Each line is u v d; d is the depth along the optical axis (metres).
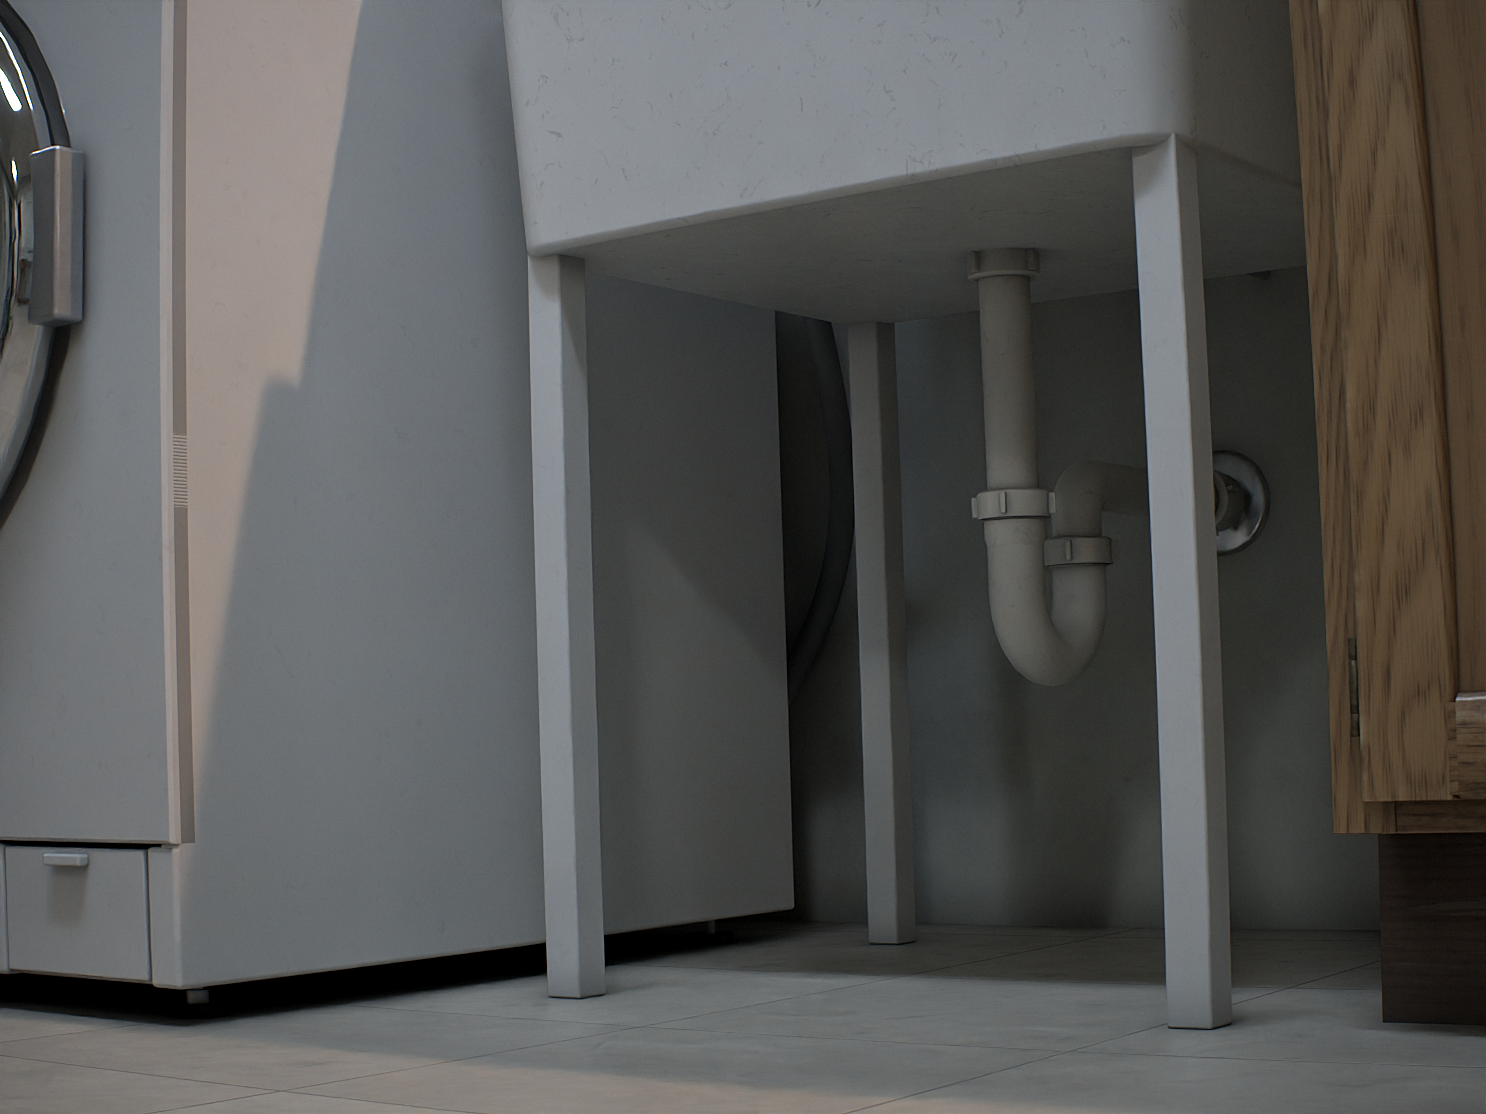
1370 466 1.276
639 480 1.939
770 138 1.546
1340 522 1.308
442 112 1.772
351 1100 1.204
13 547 1.633
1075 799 2.088
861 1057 1.315
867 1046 1.359
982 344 1.723
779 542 2.092
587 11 1.634
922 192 1.516
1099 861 2.072
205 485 1.565
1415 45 1.268
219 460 1.576
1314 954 1.753
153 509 1.542
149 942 1.542
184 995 1.720
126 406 1.562
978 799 2.147
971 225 1.622
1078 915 2.082
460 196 1.783
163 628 1.532
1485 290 1.246
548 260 1.681
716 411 2.029
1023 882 2.116
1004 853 2.129
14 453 1.612
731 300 1.886
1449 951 1.332
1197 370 1.394
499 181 1.820
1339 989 1.527
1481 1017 1.318
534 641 1.823
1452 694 1.248
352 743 1.661
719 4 1.567
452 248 1.773
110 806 1.561
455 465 1.763
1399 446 1.267
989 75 1.447
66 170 1.578
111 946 1.561
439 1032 1.480
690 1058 1.334
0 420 1.594
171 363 1.546
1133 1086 1.169
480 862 1.759
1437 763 1.249
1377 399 1.275
